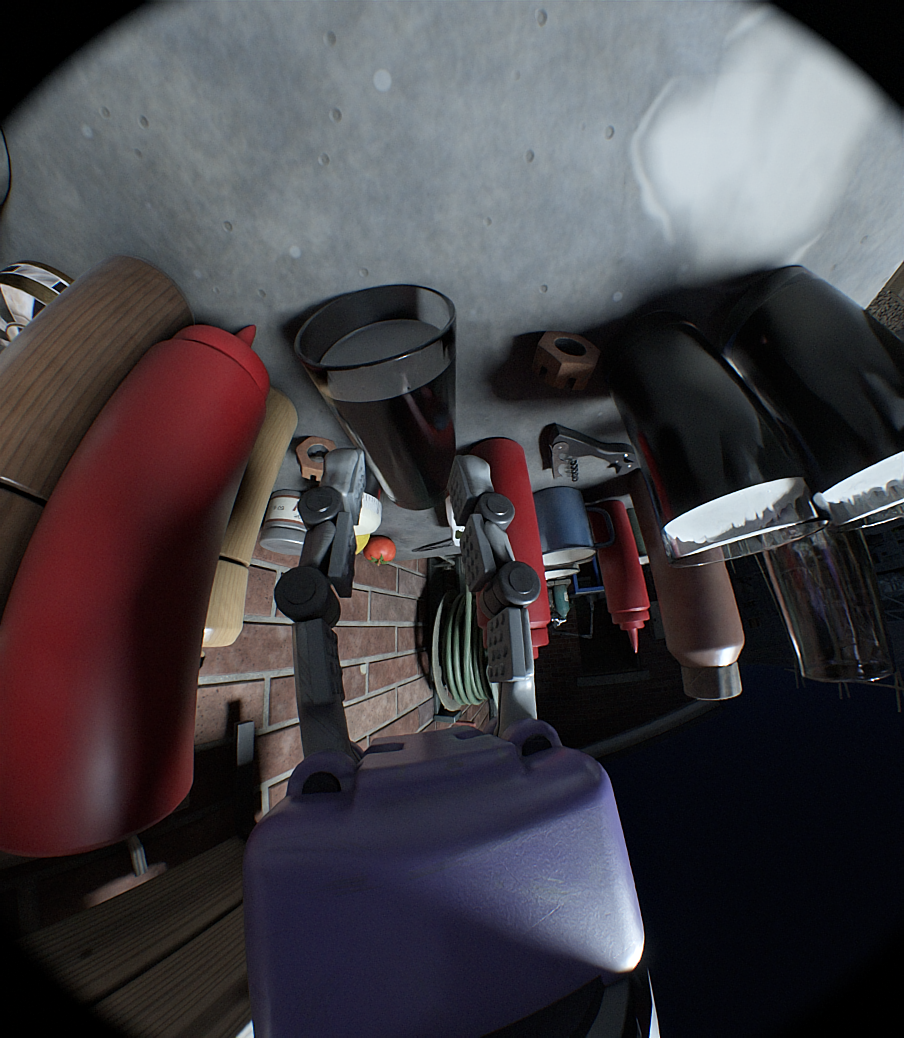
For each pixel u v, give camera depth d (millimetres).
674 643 204
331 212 68
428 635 753
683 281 88
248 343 100
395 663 565
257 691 258
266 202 60
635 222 70
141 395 51
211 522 69
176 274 72
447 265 93
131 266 56
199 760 172
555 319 118
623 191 61
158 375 55
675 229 69
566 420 194
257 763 226
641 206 64
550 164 56
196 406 63
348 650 433
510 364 147
